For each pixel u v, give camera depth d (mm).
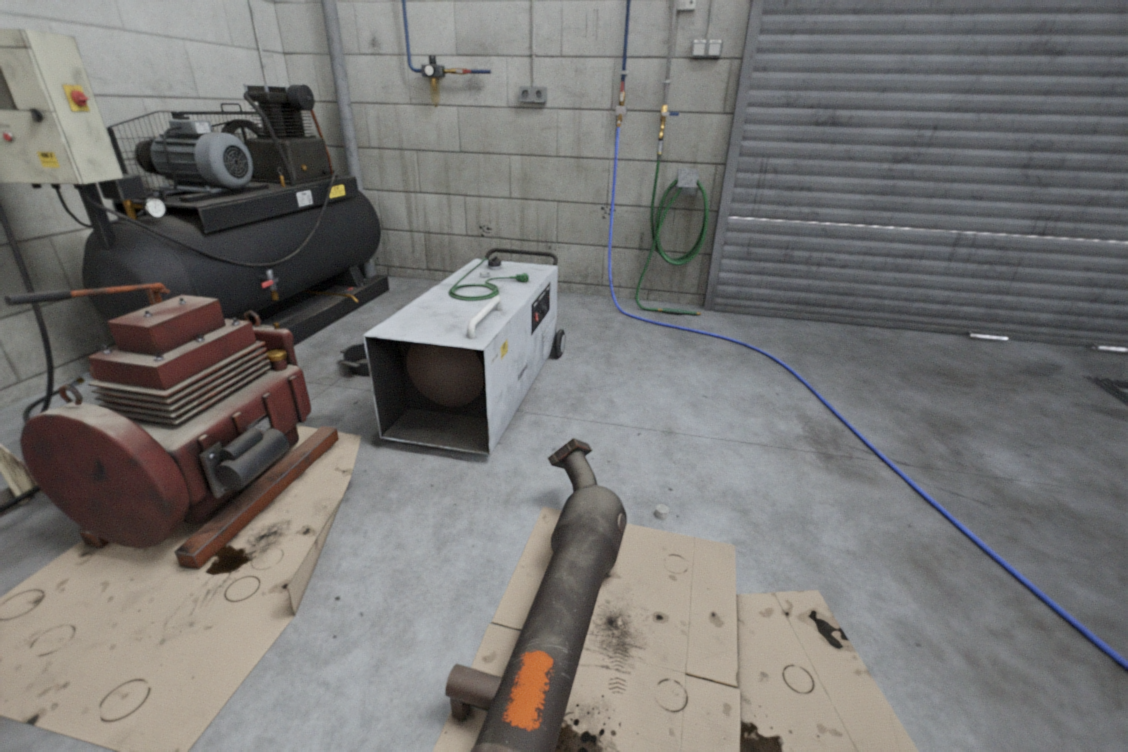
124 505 1209
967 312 2834
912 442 1913
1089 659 1156
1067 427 2038
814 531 1490
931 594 1303
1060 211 2549
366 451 1777
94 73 2122
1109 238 2557
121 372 1250
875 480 1707
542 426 1945
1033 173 2506
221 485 1325
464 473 1685
